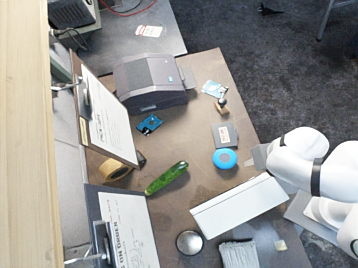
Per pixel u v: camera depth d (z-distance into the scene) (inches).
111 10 48.66
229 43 85.82
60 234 11.58
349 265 57.39
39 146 12.79
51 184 12.15
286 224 31.38
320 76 76.62
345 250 19.89
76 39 43.55
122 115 26.61
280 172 17.06
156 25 48.95
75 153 36.87
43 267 10.52
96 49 48.69
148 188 34.17
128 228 18.19
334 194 14.49
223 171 34.99
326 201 28.30
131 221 19.25
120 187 36.09
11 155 12.81
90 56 48.22
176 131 38.21
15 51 15.63
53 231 11.17
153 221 33.70
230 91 39.55
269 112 74.44
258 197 25.62
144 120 39.36
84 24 41.72
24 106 13.89
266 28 86.18
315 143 16.91
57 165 31.31
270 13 87.53
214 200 26.25
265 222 31.81
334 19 83.89
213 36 87.88
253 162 23.26
